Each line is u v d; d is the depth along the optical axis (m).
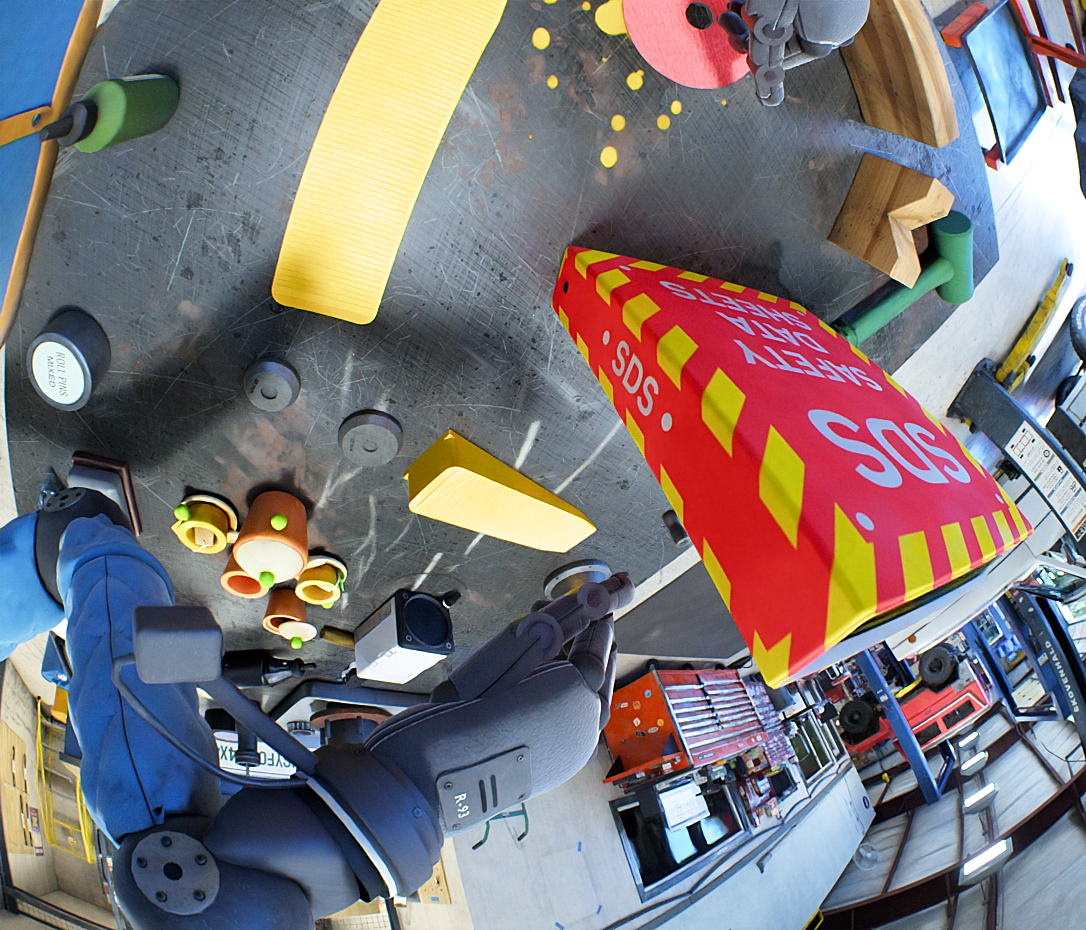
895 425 0.227
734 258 0.356
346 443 0.376
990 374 2.155
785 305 0.373
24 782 1.381
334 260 0.245
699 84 0.240
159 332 0.268
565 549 0.593
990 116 0.756
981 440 2.883
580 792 3.424
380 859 0.106
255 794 0.102
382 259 0.255
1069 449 1.488
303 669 0.623
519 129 0.251
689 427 0.189
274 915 0.072
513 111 0.241
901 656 2.624
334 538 0.479
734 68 0.232
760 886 3.613
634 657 3.695
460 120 0.238
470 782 0.144
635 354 0.230
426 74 0.197
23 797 1.221
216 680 0.102
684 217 0.321
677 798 3.505
